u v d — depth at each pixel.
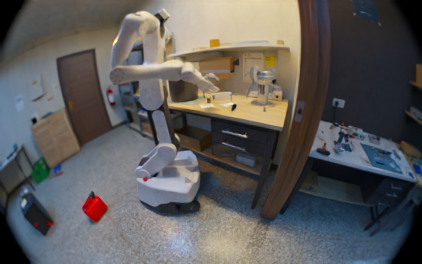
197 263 0.647
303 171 0.700
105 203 1.054
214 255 0.708
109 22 1.875
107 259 0.513
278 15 0.799
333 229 0.633
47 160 1.214
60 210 0.728
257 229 0.875
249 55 1.126
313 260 0.473
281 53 0.956
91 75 2.057
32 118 0.888
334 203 0.867
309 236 0.681
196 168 1.190
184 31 1.379
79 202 0.955
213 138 0.962
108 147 2.107
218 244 0.793
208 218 1.020
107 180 1.374
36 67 0.816
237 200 1.176
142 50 1.944
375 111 0.571
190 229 0.922
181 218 1.019
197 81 0.703
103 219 0.870
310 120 0.506
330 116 0.902
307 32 0.359
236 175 1.484
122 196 1.185
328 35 0.310
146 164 0.970
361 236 0.387
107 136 2.521
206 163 1.709
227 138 0.888
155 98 0.744
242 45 0.912
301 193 1.112
